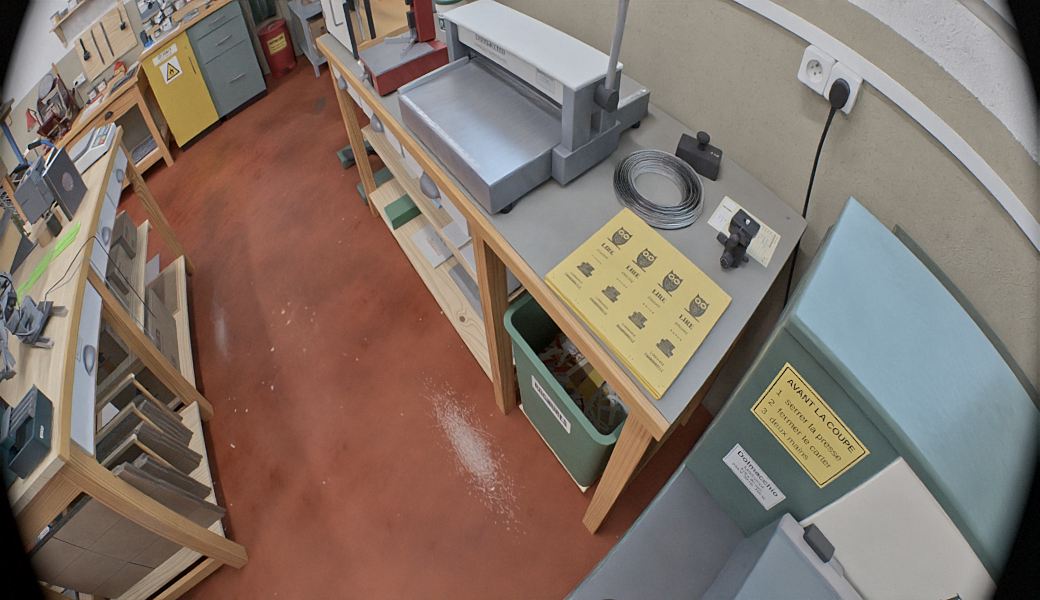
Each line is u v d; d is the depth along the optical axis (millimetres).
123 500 657
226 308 1822
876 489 229
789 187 831
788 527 315
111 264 1256
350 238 2051
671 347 607
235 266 1987
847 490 258
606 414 1114
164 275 1778
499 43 806
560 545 1231
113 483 643
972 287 480
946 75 409
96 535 673
